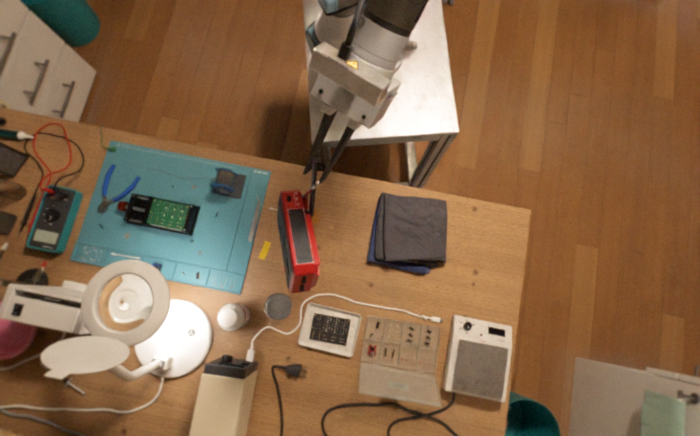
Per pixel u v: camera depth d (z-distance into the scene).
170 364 0.941
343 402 0.954
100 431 0.937
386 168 1.838
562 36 1.977
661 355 1.693
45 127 1.078
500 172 1.840
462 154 1.855
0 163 0.996
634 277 1.755
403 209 1.015
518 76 1.933
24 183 1.048
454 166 1.844
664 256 1.774
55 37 1.589
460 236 1.033
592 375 1.552
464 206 1.048
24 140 1.070
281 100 1.897
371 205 1.046
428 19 1.166
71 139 1.072
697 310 1.731
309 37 0.948
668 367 1.685
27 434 0.934
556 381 1.670
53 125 1.079
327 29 0.870
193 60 1.932
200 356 0.955
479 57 1.950
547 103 1.908
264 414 0.947
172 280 0.998
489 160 1.851
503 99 1.910
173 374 0.946
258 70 1.925
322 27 0.888
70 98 1.725
